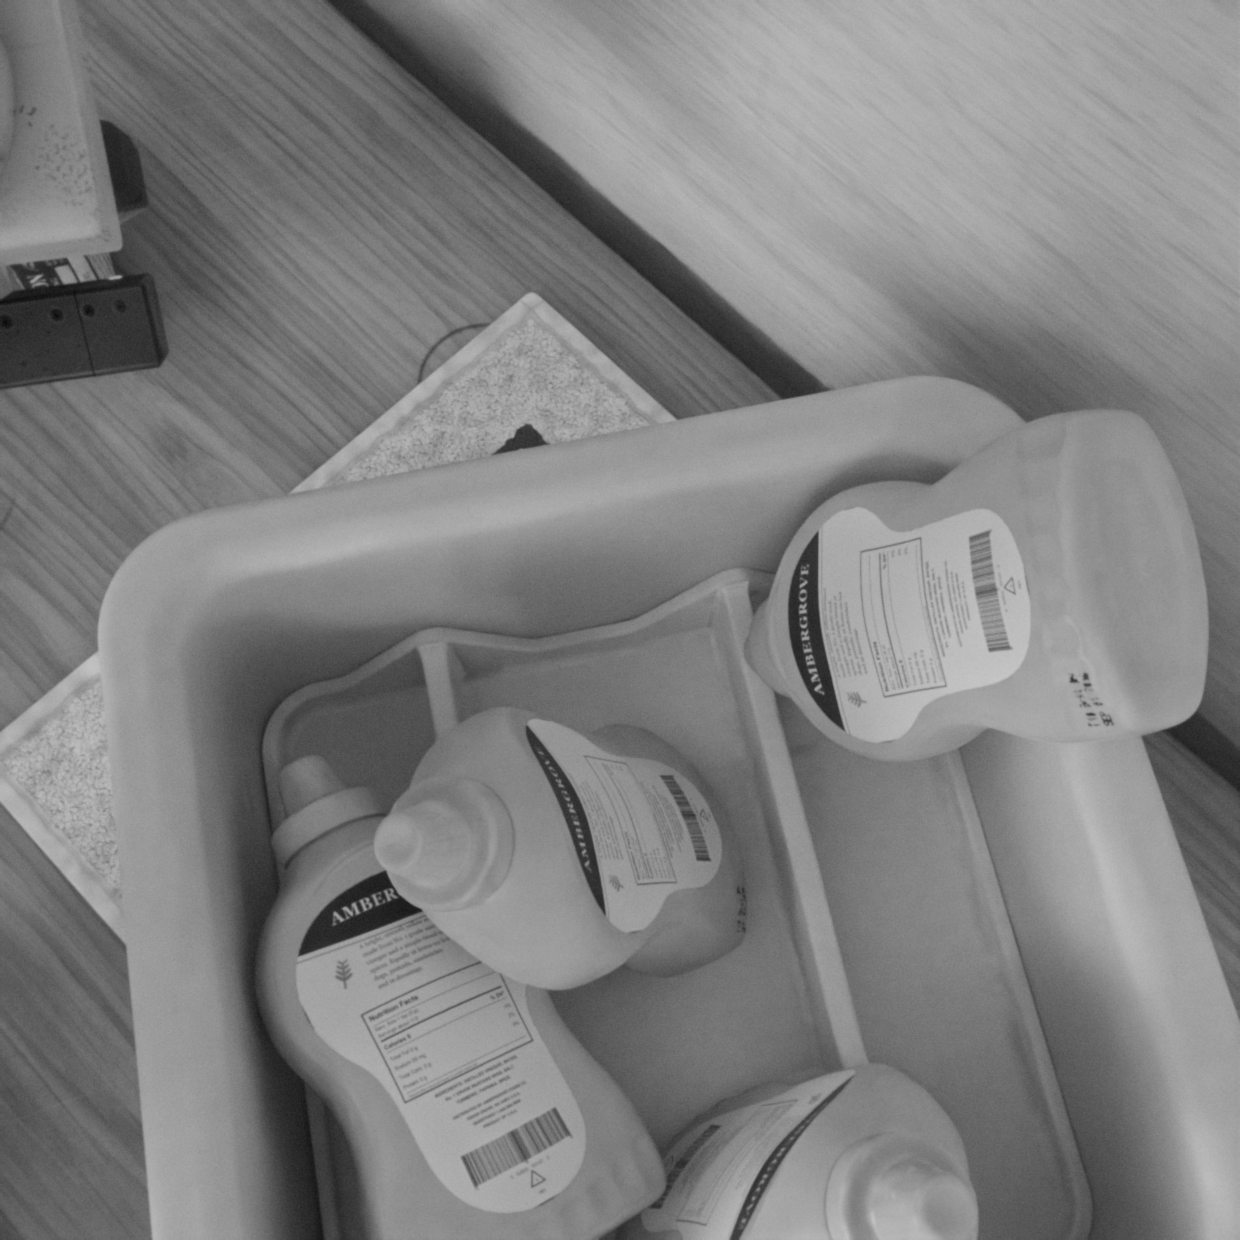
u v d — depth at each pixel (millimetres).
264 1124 513
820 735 649
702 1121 566
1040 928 570
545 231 768
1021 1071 602
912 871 629
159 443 729
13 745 675
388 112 793
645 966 567
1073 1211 575
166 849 493
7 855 663
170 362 744
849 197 615
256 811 602
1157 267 508
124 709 509
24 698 687
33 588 705
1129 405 571
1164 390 550
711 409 733
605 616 643
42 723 678
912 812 637
